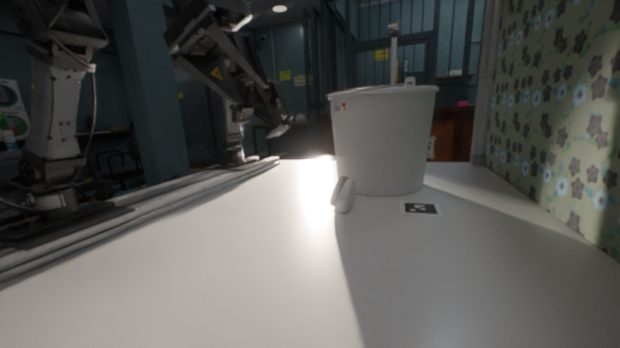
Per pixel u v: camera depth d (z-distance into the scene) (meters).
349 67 2.500
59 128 0.456
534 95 0.629
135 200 0.718
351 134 0.695
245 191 0.835
